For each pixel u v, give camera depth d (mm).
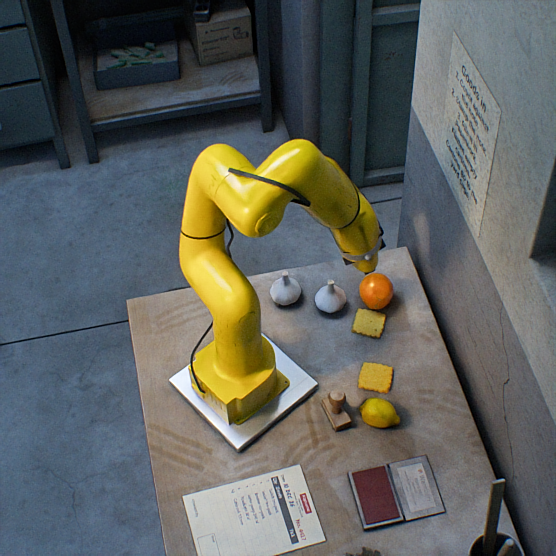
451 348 1793
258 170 1349
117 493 2513
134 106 3208
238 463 1616
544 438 1373
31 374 2763
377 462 1607
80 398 2706
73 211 3169
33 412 2681
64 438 2624
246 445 1632
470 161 1482
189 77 3294
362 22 2640
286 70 3133
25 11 2767
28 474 2555
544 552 1451
